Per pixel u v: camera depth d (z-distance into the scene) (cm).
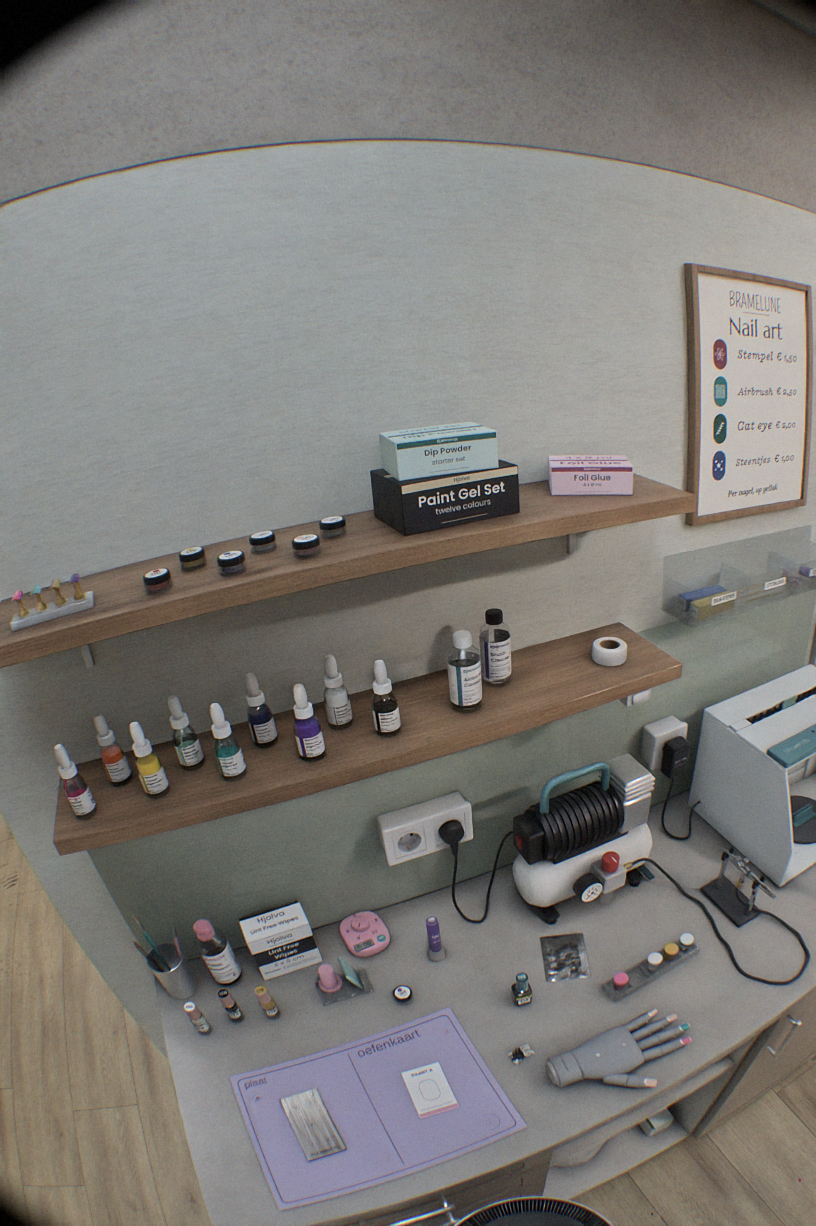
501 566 98.2
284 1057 86.5
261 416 76.0
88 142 50.8
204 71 51.9
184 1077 81.0
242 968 103.0
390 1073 84.2
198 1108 76.0
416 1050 88.1
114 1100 144.4
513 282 80.9
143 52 46.9
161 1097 149.0
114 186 55.6
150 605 63.2
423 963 104.3
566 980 98.8
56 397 64.1
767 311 97.3
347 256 71.5
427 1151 71.4
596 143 74.9
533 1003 95.2
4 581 69.4
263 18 50.4
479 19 59.8
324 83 58.7
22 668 74.5
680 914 108.5
